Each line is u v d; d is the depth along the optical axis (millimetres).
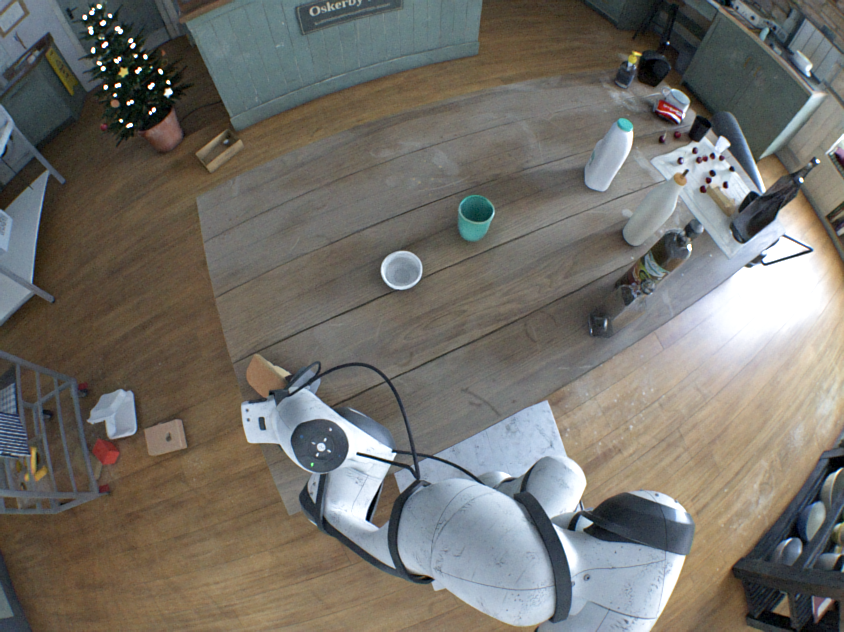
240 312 855
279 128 2092
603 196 980
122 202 1938
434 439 772
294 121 2109
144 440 1481
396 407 793
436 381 812
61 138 2257
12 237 1627
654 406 1577
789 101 1525
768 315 1739
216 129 2113
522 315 862
